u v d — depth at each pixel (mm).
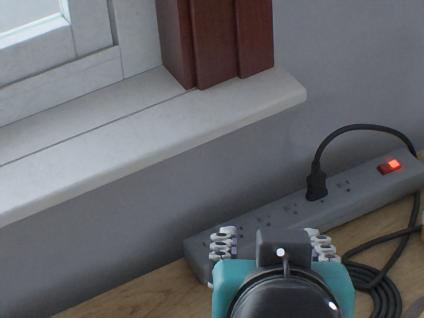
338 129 1349
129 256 1402
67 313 1340
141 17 1271
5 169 1214
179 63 1275
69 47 1257
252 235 1363
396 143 1532
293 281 676
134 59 1301
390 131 1401
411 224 1399
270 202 1474
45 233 1311
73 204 1306
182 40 1245
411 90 1483
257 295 652
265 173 1437
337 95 1419
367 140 1498
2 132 1258
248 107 1263
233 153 1387
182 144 1234
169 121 1254
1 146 1241
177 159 1346
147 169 1332
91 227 1342
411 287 1336
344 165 1505
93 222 1338
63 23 1242
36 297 1364
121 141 1235
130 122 1257
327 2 1319
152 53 1309
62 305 1394
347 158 1499
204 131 1241
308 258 700
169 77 1309
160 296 1350
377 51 1408
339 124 1452
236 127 1260
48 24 1242
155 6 1328
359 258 1374
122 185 1327
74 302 1402
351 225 1414
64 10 1243
